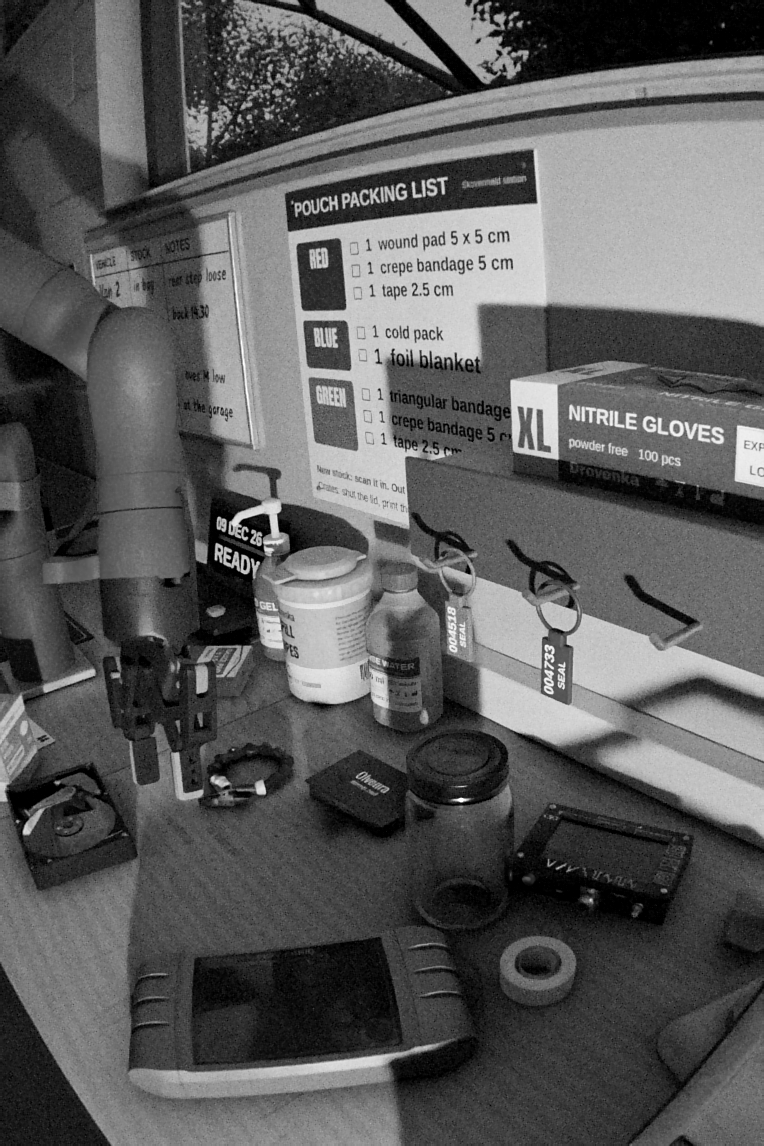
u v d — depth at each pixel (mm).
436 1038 472
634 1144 341
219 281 1109
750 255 539
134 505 582
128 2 1302
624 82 584
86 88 1384
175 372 581
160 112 1400
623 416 494
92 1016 535
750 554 409
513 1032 512
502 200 697
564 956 551
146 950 605
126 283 1353
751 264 541
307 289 965
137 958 596
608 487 521
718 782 670
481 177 705
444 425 858
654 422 478
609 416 502
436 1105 458
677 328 614
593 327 678
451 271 777
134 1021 497
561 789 770
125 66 1358
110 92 1362
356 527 1048
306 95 21909
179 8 1375
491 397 794
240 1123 449
